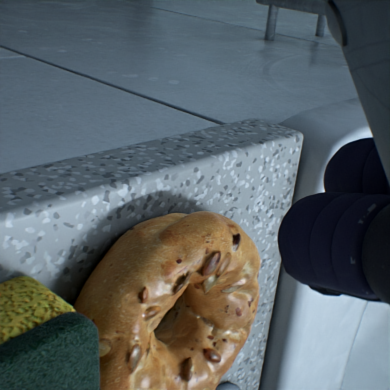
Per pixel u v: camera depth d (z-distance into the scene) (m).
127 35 0.538
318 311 0.322
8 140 0.252
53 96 0.323
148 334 0.195
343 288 0.083
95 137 0.266
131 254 0.190
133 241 0.193
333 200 0.086
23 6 0.647
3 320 0.156
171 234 0.194
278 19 0.776
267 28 0.592
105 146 0.257
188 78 0.398
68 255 0.189
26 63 0.391
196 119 0.309
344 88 0.416
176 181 0.215
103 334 0.184
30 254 0.178
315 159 0.278
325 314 0.331
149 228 0.197
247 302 0.231
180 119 0.306
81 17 0.615
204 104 0.339
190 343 0.224
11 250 0.172
